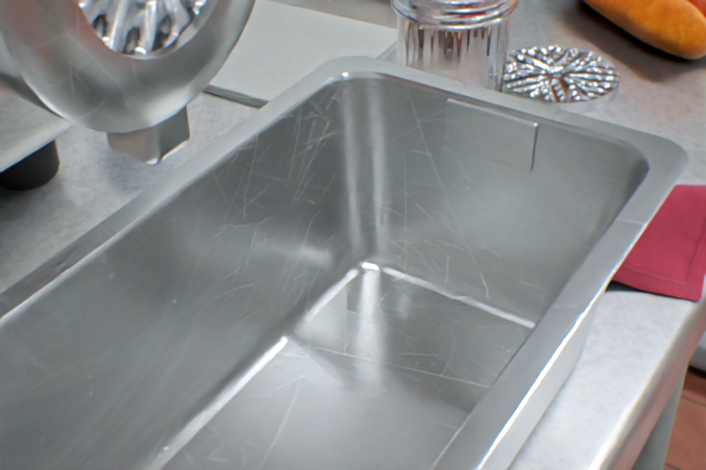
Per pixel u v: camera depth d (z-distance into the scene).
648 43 0.696
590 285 0.346
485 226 0.476
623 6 0.702
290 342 0.474
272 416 0.436
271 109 0.449
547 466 0.412
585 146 0.431
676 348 0.470
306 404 0.441
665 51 0.704
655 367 0.456
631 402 0.439
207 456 0.419
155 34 0.319
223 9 0.334
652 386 0.449
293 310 0.483
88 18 0.293
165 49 0.321
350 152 0.491
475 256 0.486
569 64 0.675
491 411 0.300
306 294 0.490
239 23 0.344
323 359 0.464
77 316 0.367
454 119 0.459
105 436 0.392
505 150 0.452
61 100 0.287
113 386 0.390
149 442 0.415
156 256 0.395
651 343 0.468
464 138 0.461
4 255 0.535
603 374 0.453
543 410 0.422
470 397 0.442
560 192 0.446
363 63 0.482
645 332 0.474
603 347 0.467
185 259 0.410
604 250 0.361
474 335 0.474
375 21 0.755
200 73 0.334
